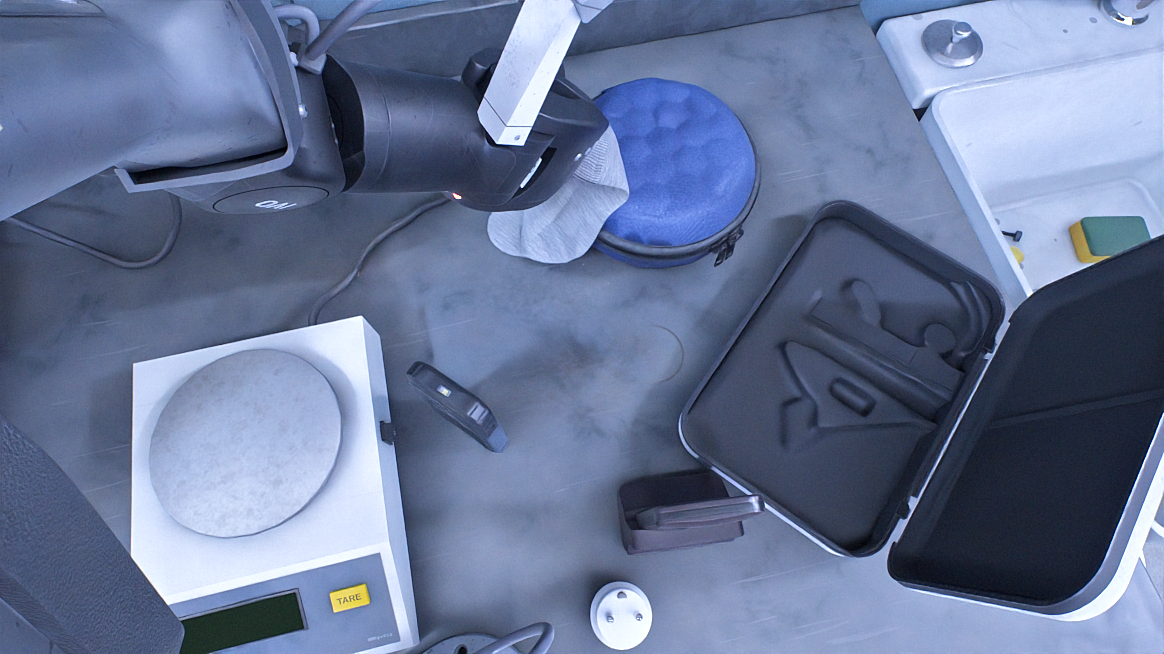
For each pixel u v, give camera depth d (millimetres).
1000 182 929
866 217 565
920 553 451
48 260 566
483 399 528
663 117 533
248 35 199
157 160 209
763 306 549
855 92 646
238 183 257
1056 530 352
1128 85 771
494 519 494
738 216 531
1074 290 487
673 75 650
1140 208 1009
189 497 430
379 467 452
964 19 735
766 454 502
